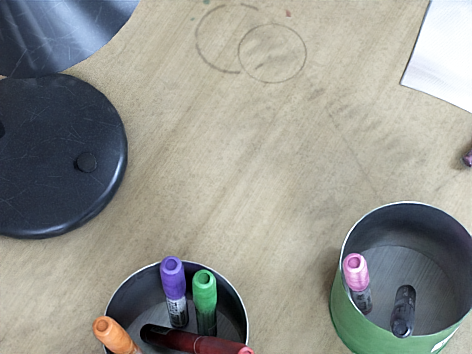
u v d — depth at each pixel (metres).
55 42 0.612
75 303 0.872
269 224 0.897
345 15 0.972
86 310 0.870
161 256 0.887
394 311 0.760
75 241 0.892
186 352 0.796
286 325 0.865
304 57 0.956
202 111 0.937
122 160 0.905
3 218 0.883
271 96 0.942
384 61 0.955
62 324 0.866
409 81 0.946
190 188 0.910
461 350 0.856
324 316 0.867
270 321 0.866
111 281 0.879
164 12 0.974
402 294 0.820
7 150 0.895
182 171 0.916
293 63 0.954
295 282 0.878
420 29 0.966
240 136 0.928
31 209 0.884
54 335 0.862
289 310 0.869
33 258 0.887
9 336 0.862
